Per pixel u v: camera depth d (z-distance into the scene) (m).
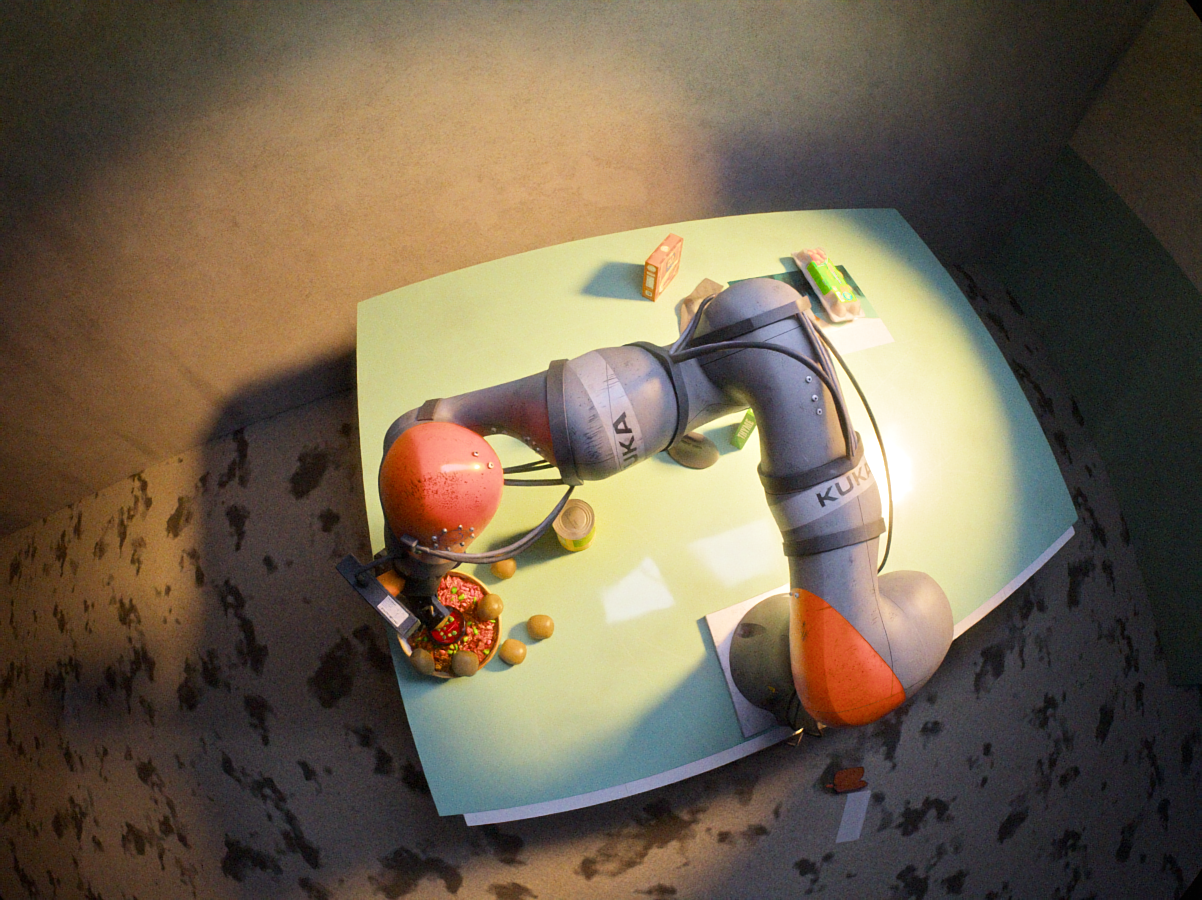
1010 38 0.866
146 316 1.193
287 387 1.906
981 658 1.466
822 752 1.396
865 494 0.472
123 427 1.584
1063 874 0.842
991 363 1.122
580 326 1.163
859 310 1.188
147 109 0.619
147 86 0.567
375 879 1.172
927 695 1.438
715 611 0.869
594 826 1.326
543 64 1.034
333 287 1.534
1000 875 0.947
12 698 1.192
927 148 1.499
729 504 0.972
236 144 0.881
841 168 1.603
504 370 1.115
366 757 1.418
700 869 1.223
